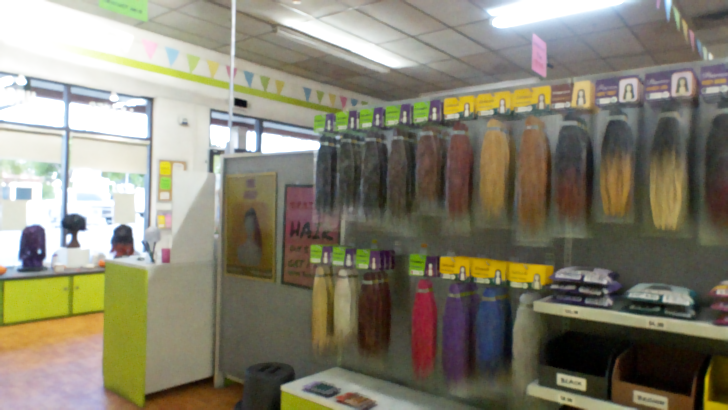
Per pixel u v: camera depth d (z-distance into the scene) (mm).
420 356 2182
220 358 3626
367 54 7845
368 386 2517
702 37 6728
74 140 6394
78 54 6331
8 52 5761
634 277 1900
